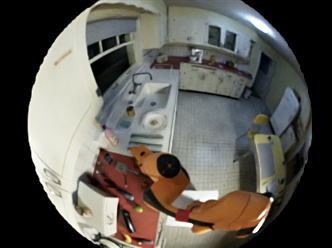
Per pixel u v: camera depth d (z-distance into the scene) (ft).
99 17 0.691
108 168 2.247
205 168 5.078
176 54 8.058
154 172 0.841
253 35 3.272
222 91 8.405
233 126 6.838
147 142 2.788
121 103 3.368
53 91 0.376
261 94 9.582
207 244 1.547
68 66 0.494
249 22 1.560
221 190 4.161
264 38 2.436
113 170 2.231
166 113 3.501
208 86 8.309
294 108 2.464
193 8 3.228
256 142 3.195
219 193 4.066
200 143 6.063
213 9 2.439
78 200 0.926
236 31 3.973
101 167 2.232
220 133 6.481
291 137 3.029
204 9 3.016
